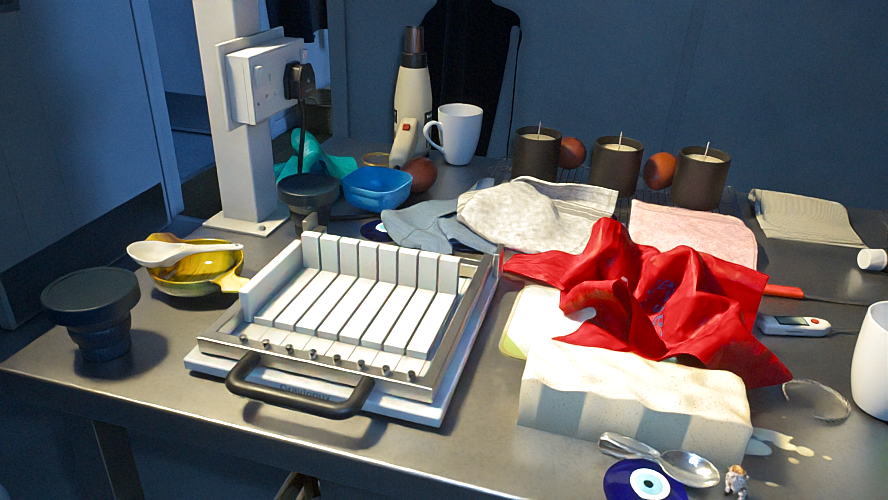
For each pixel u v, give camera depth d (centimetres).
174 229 282.8
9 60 195.7
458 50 198.9
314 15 423.3
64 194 224.2
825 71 190.2
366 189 103.6
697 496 53.1
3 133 197.4
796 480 55.2
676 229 92.5
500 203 93.0
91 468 72.3
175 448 171.0
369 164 117.4
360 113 237.2
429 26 213.5
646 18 196.5
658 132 211.3
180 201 297.2
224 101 79.2
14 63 197.5
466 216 91.9
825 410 63.4
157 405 59.6
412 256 72.7
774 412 62.8
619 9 197.4
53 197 219.7
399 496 55.7
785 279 86.6
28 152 207.2
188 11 362.1
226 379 57.7
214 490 159.5
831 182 204.0
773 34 189.4
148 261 72.5
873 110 191.6
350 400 55.6
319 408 54.9
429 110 117.6
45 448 169.0
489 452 56.3
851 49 185.9
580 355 60.0
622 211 104.2
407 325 67.7
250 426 57.7
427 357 63.6
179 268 79.5
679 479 54.0
